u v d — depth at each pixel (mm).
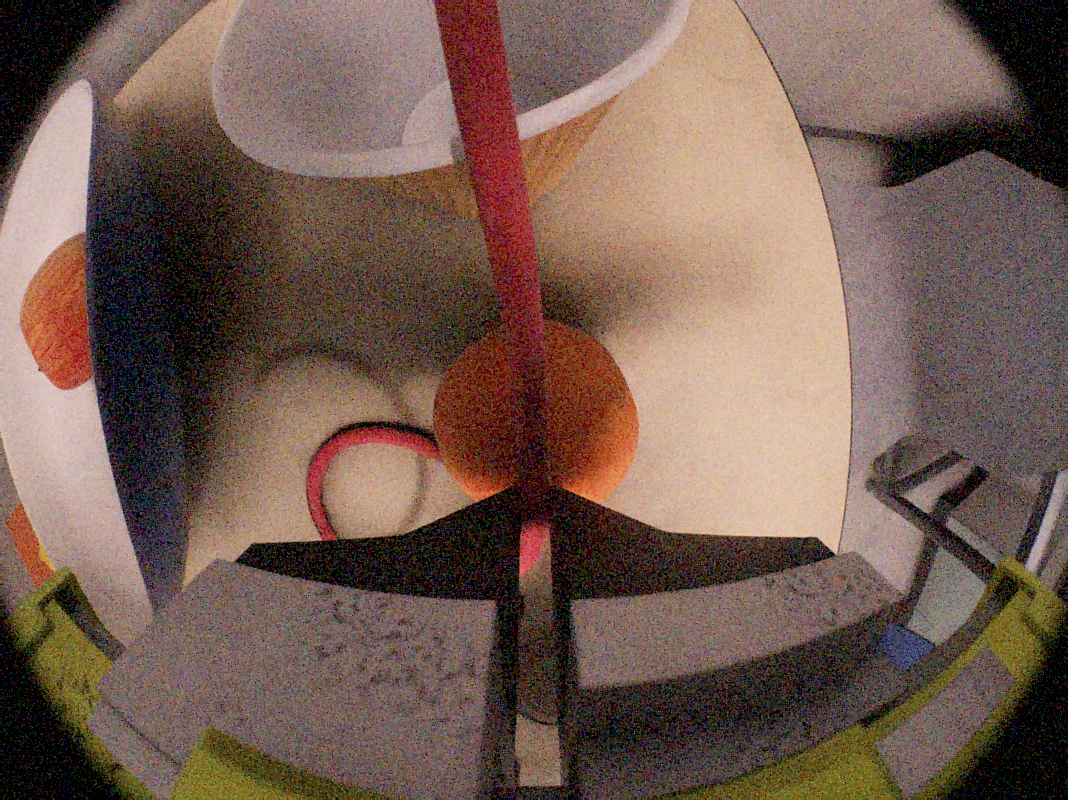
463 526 61
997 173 123
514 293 54
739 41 105
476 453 100
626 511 157
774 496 156
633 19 51
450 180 60
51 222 69
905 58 216
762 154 120
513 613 56
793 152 119
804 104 527
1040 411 150
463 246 132
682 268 133
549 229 131
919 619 970
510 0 71
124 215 52
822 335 138
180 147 113
